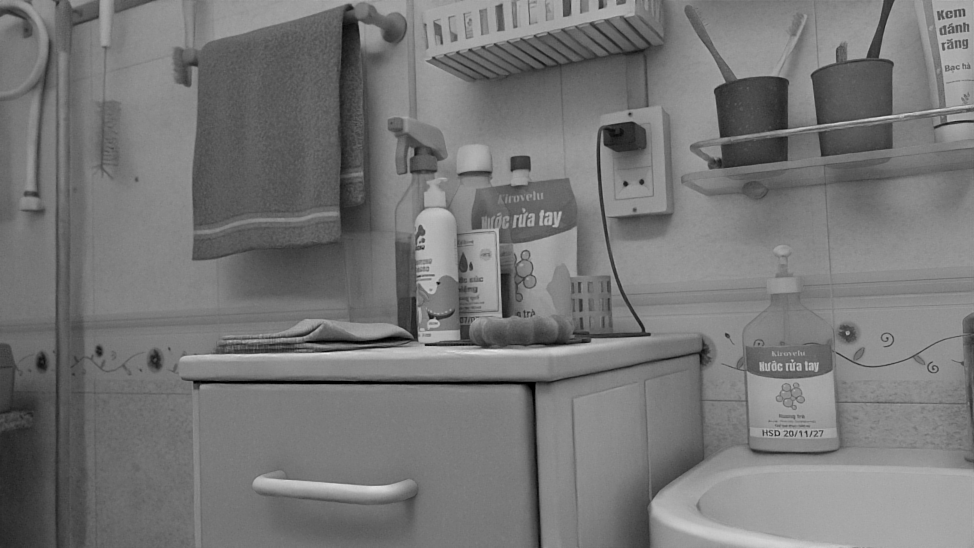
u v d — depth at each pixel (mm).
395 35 1158
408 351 638
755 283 924
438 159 1073
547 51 979
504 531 582
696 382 926
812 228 898
